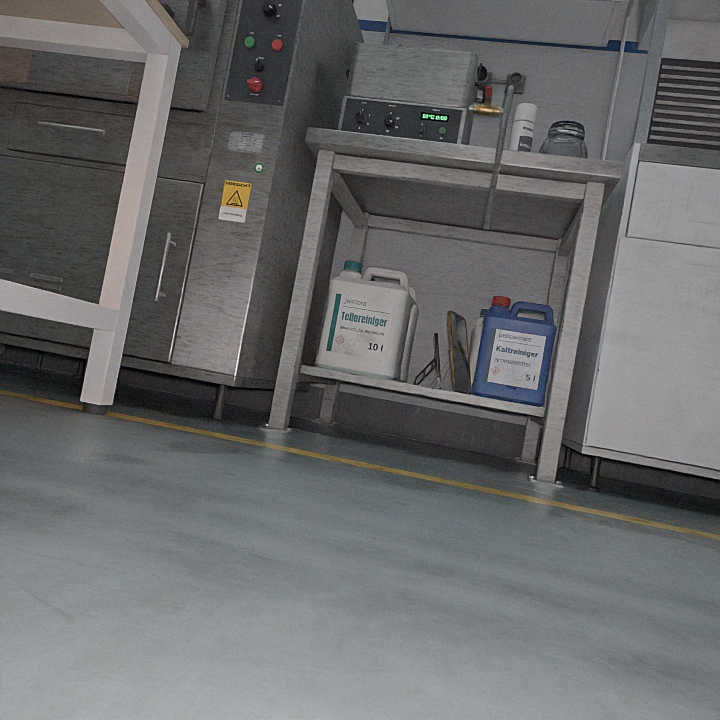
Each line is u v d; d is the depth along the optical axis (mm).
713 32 2243
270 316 1790
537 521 1040
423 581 594
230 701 327
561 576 708
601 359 1630
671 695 438
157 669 346
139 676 336
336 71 2007
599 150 2305
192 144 1672
